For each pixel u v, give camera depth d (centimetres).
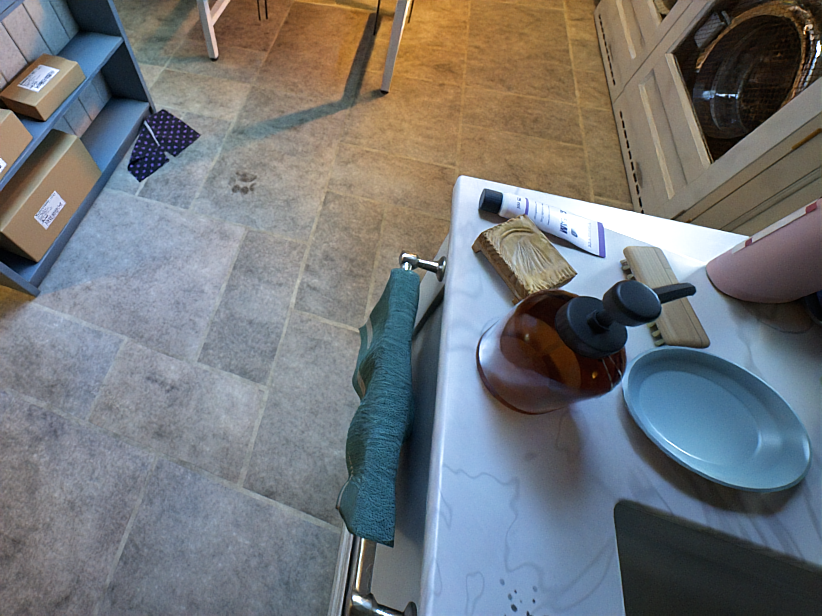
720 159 112.2
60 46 151.3
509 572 30.8
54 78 131.9
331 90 189.8
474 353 39.6
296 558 98.1
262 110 184.7
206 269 142.0
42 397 121.4
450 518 32.7
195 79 199.3
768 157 98.5
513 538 31.9
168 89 196.2
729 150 110.4
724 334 39.4
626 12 178.7
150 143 176.0
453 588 30.5
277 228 149.7
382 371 49.6
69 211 146.6
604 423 35.8
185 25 225.4
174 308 134.7
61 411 119.0
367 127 175.5
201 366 124.0
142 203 159.2
